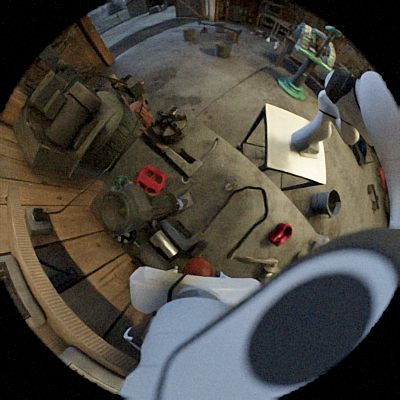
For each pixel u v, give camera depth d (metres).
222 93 1.393
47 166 0.216
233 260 0.439
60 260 0.193
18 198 0.053
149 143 0.463
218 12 1.202
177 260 0.441
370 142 0.096
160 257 0.408
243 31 1.548
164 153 0.460
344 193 1.311
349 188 1.313
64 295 0.128
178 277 0.181
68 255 0.233
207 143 0.460
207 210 0.449
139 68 1.452
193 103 1.387
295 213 0.445
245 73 1.417
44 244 0.168
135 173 0.436
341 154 1.342
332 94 0.119
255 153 1.349
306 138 0.498
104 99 0.382
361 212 1.285
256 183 0.452
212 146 0.459
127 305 0.267
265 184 0.451
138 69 1.450
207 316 0.075
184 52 1.462
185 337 0.051
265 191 0.441
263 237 0.442
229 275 0.436
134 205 0.110
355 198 1.302
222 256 0.441
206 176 0.454
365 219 1.273
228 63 1.432
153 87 1.413
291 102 1.386
